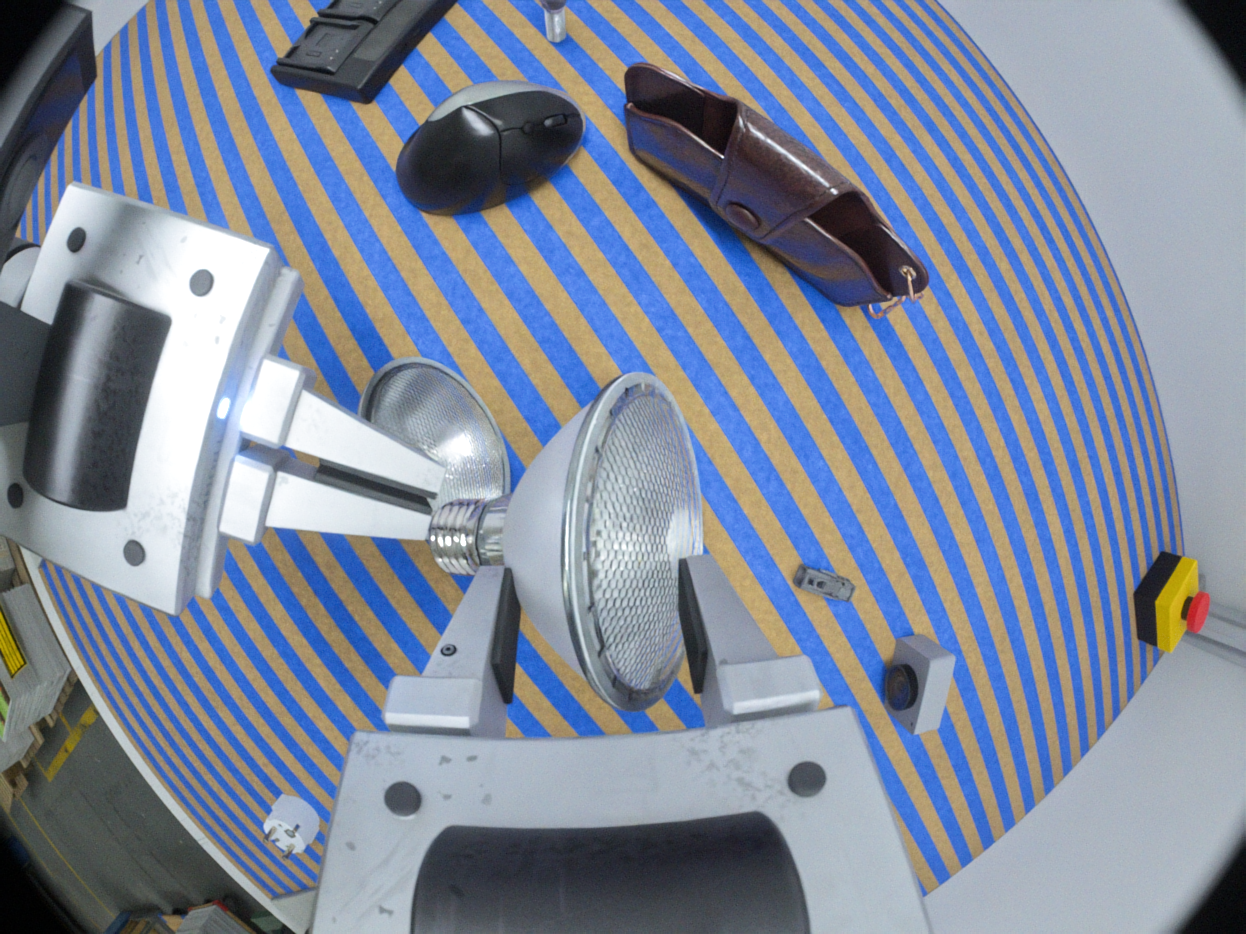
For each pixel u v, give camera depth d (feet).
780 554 0.983
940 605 1.018
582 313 0.926
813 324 0.952
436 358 0.916
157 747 0.935
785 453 0.968
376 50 0.784
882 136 0.929
